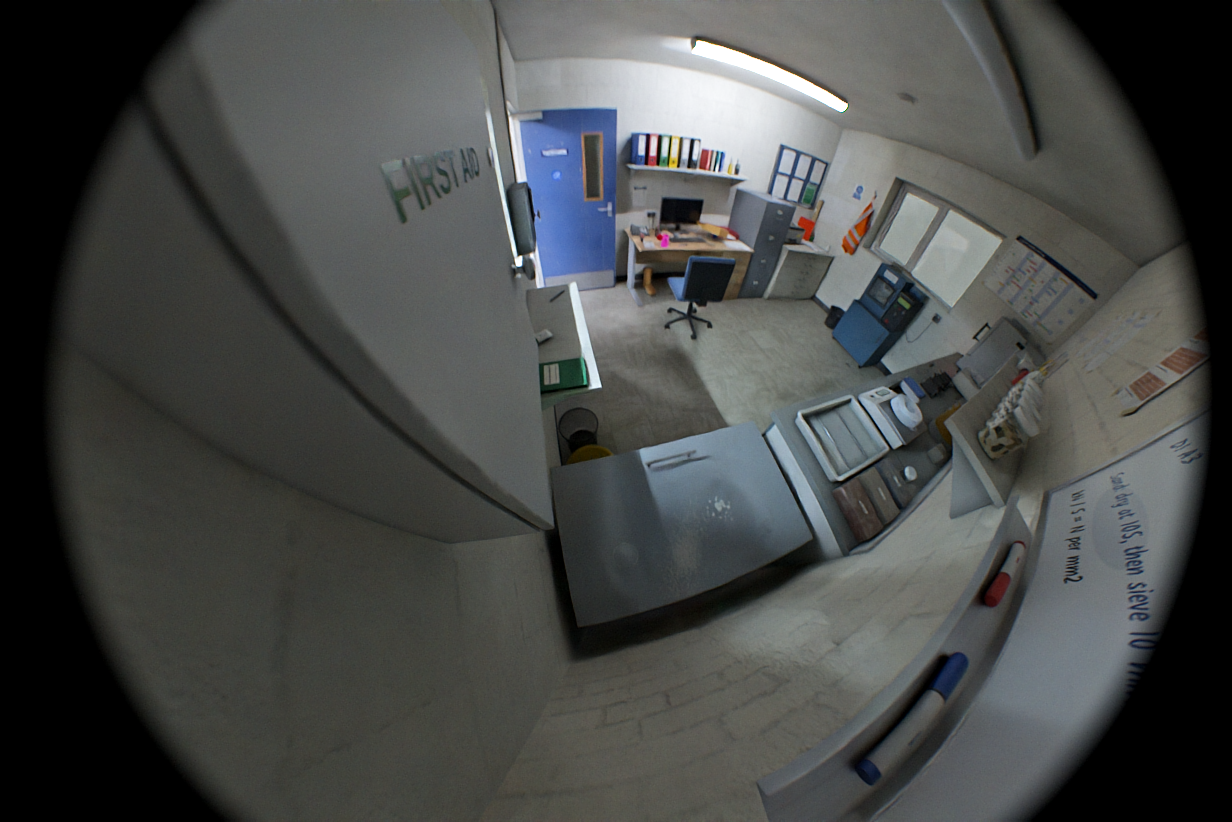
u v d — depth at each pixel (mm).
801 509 880
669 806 84
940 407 1052
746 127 1898
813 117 1755
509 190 976
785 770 60
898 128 1058
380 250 62
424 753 79
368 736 55
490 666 236
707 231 2800
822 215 2741
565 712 288
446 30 63
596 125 1663
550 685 374
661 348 2509
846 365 2545
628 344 2526
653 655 509
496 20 495
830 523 729
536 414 346
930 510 518
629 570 710
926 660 78
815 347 2694
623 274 3211
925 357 1924
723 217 2806
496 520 213
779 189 2534
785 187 2514
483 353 171
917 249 1788
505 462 178
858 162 1896
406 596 166
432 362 99
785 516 809
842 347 2753
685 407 2094
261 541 61
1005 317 929
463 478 134
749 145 2070
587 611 629
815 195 2622
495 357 199
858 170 1950
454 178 121
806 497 850
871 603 307
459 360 129
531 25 651
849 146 1890
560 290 1388
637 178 2262
